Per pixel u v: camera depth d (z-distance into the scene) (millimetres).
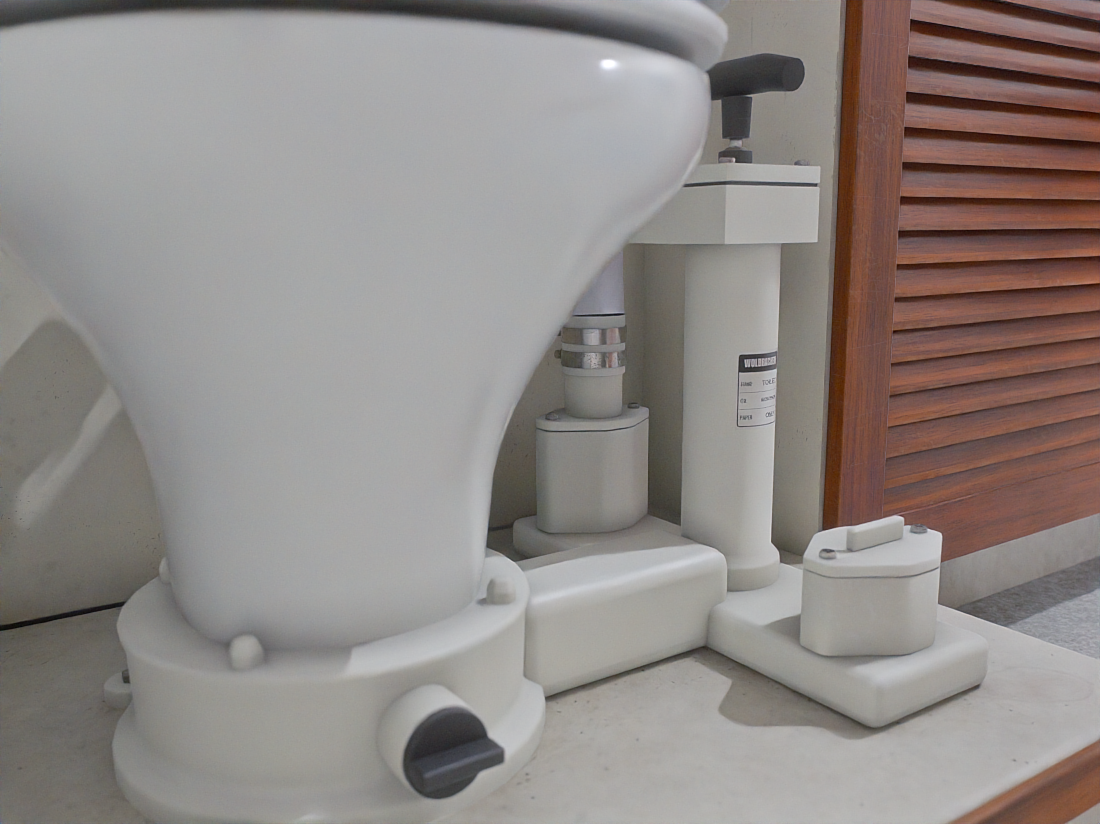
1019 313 874
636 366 940
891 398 802
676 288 894
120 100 287
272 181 300
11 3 305
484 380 415
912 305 797
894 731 515
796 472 797
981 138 819
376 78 288
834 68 723
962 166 812
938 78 768
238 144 290
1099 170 912
